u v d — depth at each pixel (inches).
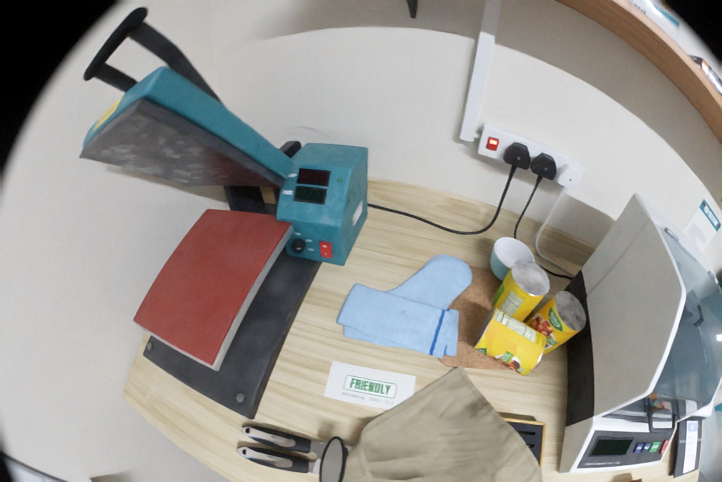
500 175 19.82
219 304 13.83
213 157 8.94
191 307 13.60
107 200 9.90
